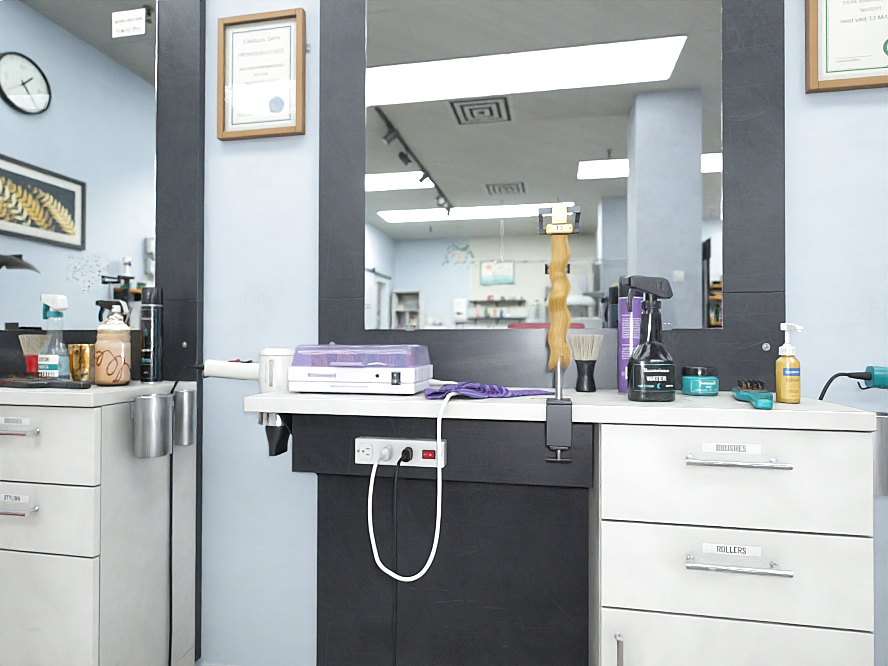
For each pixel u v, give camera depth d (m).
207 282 1.465
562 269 0.901
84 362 1.295
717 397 1.051
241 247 1.446
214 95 1.466
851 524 0.843
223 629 1.444
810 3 1.160
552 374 1.254
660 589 0.897
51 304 1.392
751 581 0.870
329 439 1.178
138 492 1.234
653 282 0.981
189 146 1.448
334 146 1.366
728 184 1.184
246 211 1.444
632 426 0.908
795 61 1.186
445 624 1.298
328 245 1.367
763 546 0.867
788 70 1.188
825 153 1.172
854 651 0.840
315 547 1.395
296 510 1.407
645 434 0.904
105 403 1.143
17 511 1.110
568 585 1.242
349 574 1.347
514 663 1.264
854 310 1.158
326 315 1.366
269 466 1.423
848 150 1.164
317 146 1.406
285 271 1.420
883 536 1.143
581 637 1.235
